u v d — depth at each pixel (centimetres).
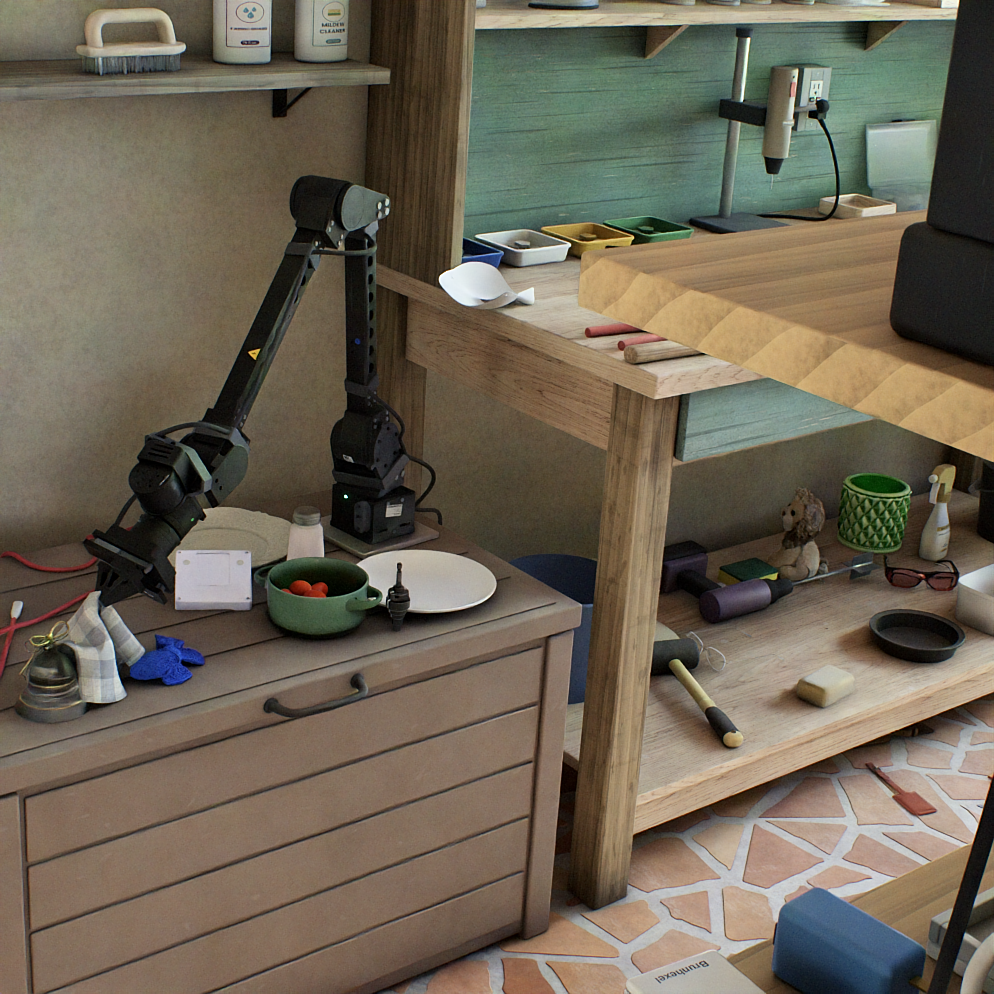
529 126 301.5
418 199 274.8
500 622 241.6
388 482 259.5
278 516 271.6
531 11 270.9
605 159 314.8
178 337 273.8
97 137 254.4
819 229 65.4
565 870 285.0
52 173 251.9
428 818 244.6
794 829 301.2
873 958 73.6
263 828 226.0
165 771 213.0
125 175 259.2
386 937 247.1
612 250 60.0
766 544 374.0
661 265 58.4
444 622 239.8
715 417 252.5
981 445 47.8
